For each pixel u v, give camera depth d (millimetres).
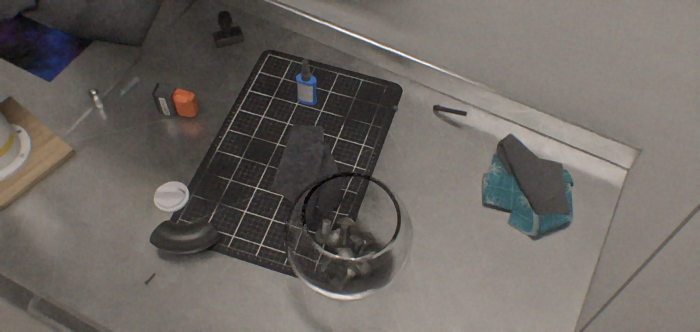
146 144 1183
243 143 1187
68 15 1350
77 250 1064
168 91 1173
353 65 1304
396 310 1024
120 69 1279
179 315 1009
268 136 1198
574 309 1034
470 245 1091
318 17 1290
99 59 1292
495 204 1127
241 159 1168
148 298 1023
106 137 1189
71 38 1320
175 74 1277
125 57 1297
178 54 1306
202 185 1136
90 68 1279
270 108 1234
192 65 1291
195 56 1304
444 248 1086
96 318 1003
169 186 1100
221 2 1391
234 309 1017
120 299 1020
